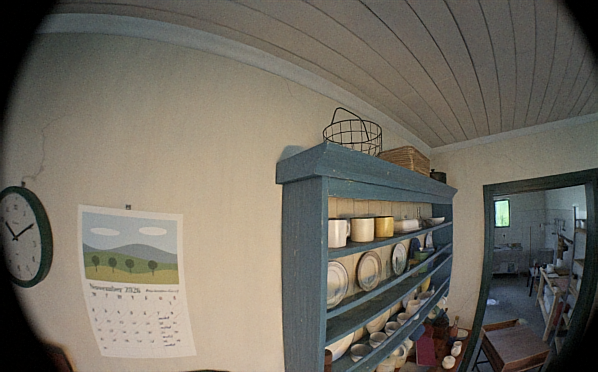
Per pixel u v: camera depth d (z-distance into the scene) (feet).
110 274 0.910
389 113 3.316
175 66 1.433
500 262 10.915
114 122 1.078
